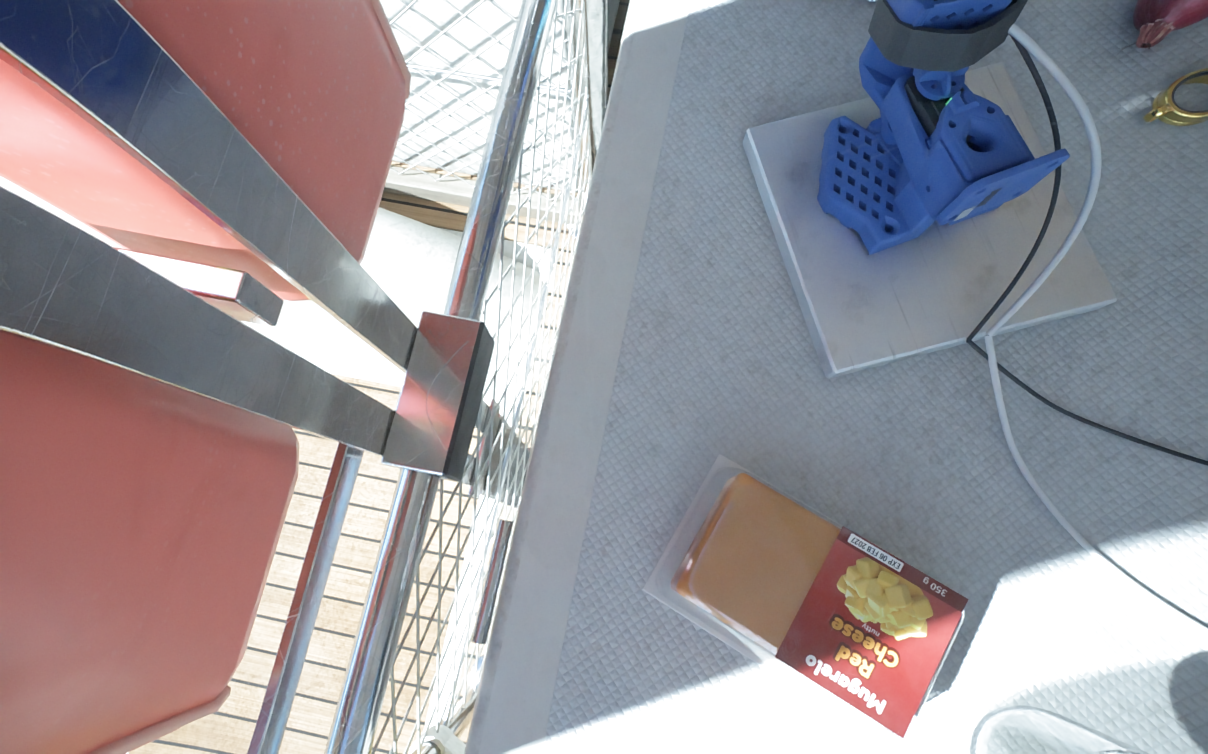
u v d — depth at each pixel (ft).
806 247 1.377
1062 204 1.379
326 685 3.960
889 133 1.334
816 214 1.393
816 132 1.436
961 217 1.224
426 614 4.031
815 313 1.344
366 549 4.131
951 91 1.196
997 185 1.122
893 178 1.348
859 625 1.136
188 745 3.916
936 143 1.176
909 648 1.126
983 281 1.347
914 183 1.258
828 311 1.344
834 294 1.352
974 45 1.139
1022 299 1.258
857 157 1.362
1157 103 1.468
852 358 1.321
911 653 1.124
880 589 1.148
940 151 1.171
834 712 1.225
